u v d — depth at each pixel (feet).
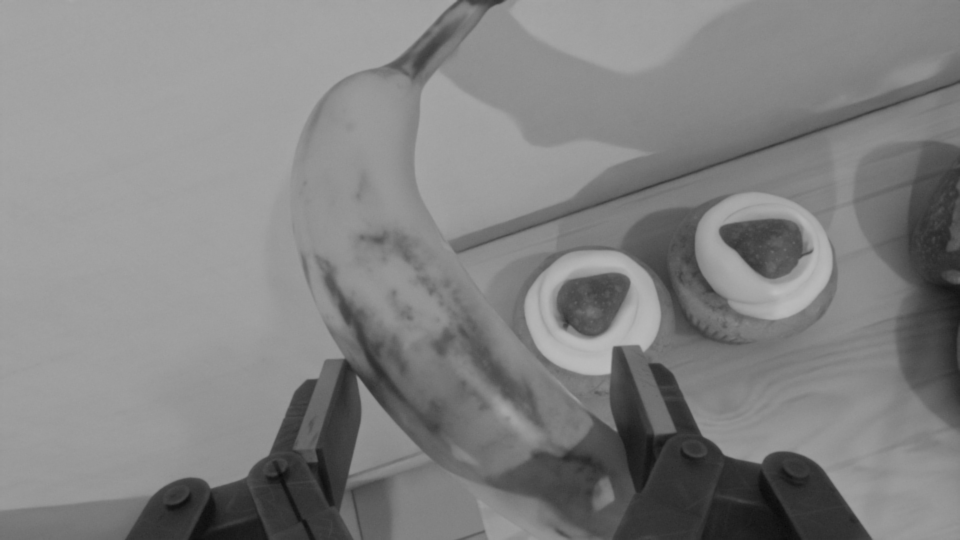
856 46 1.060
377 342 0.492
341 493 0.490
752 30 0.936
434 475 3.438
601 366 0.866
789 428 0.988
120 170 0.805
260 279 1.163
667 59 0.938
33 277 0.952
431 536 3.323
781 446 0.980
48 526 2.340
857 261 1.072
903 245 1.072
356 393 0.560
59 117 0.704
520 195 1.172
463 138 0.962
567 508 0.492
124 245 0.948
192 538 0.379
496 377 0.490
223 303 1.203
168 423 1.719
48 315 1.058
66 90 0.675
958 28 1.106
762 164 1.164
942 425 0.960
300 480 0.411
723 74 1.017
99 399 1.435
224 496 0.423
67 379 1.295
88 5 0.598
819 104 1.203
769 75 1.060
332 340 1.536
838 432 0.976
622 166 1.190
